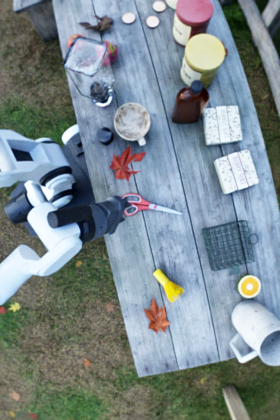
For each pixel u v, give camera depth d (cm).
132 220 80.2
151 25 75.7
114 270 81.4
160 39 76.4
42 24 135.0
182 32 69.2
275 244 77.3
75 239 47.2
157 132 78.2
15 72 153.4
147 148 78.6
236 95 75.7
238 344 79.7
